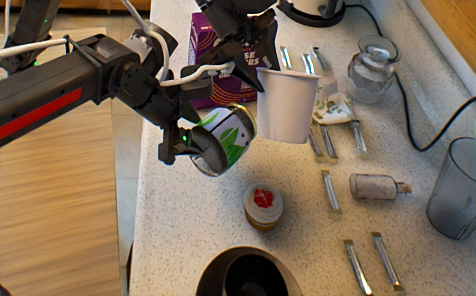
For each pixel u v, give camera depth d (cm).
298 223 82.7
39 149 95.3
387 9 125.4
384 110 104.7
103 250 81.4
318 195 87.1
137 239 78.2
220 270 74.1
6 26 103.5
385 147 97.0
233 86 97.6
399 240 82.6
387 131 100.2
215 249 78.0
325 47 119.6
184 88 69.8
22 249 81.0
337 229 82.6
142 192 84.3
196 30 87.6
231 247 78.5
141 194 84.0
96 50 62.6
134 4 255.6
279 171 90.0
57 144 96.5
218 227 80.8
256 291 72.1
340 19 127.6
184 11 126.3
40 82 53.8
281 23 125.9
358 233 82.6
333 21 125.6
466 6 45.4
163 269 75.2
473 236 84.9
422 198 89.1
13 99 50.4
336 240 81.2
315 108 102.7
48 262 79.7
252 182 87.7
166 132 72.5
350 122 100.1
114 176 91.8
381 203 87.3
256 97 102.1
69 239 82.5
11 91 51.5
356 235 82.3
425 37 109.7
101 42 63.4
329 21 125.0
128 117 212.0
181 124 96.5
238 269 71.0
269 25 72.7
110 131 99.7
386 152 96.0
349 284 76.3
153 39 68.6
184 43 116.2
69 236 82.8
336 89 105.0
